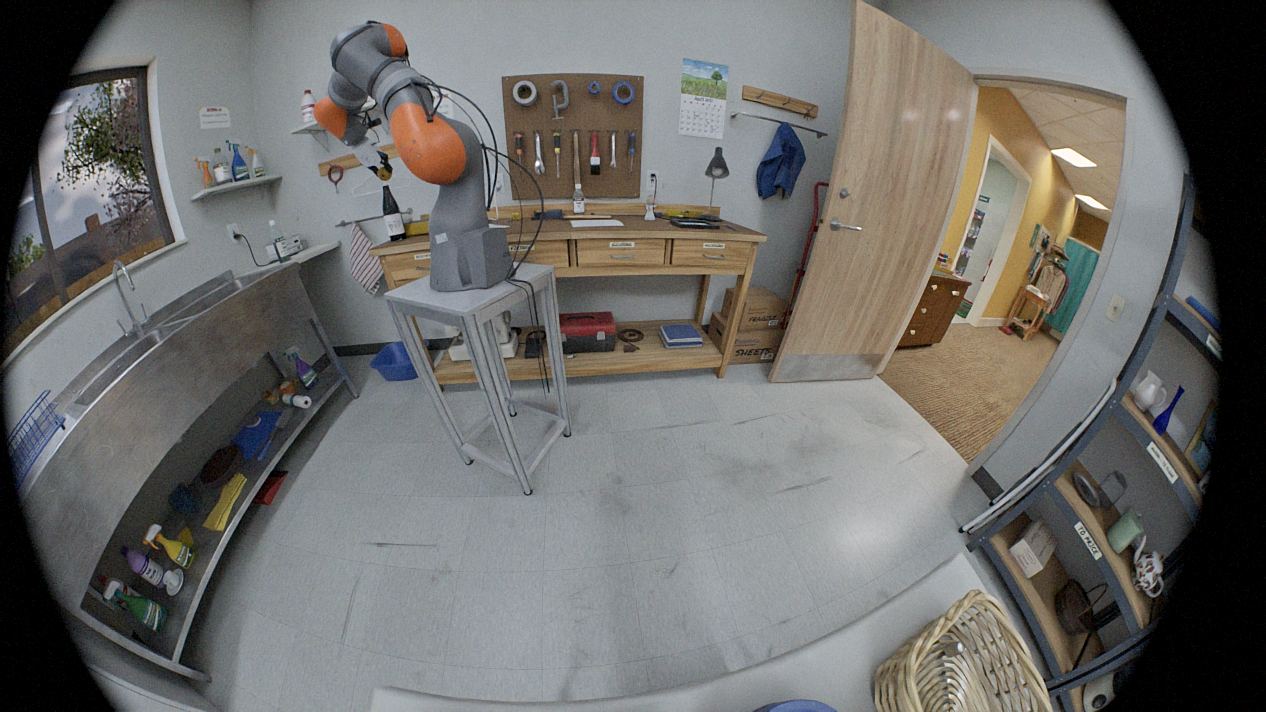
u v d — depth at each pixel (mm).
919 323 1882
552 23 1001
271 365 1259
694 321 2035
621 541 942
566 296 1885
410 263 1107
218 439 834
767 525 968
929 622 173
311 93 905
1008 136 1217
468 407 1495
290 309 1005
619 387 1667
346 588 676
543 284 876
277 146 996
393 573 764
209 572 396
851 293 1347
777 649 611
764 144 1450
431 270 719
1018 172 1439
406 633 613
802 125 1383
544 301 945
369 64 419
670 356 1647
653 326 1957
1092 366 366
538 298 1867
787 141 1362
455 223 652
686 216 1606
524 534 950
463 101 1163
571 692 548
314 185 1204
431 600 717
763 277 1974
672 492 1109
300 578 644
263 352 851
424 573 787
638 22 1036
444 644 613
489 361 720
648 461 1238
